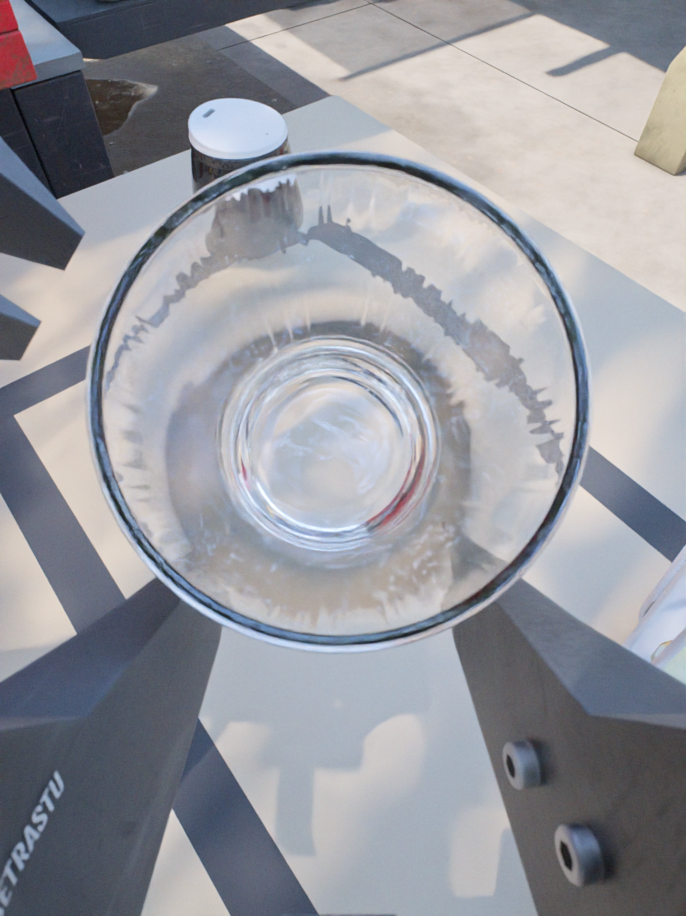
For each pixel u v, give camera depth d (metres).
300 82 2.294
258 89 2.264
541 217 1.809
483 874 0.305
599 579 0.394
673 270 1.670
